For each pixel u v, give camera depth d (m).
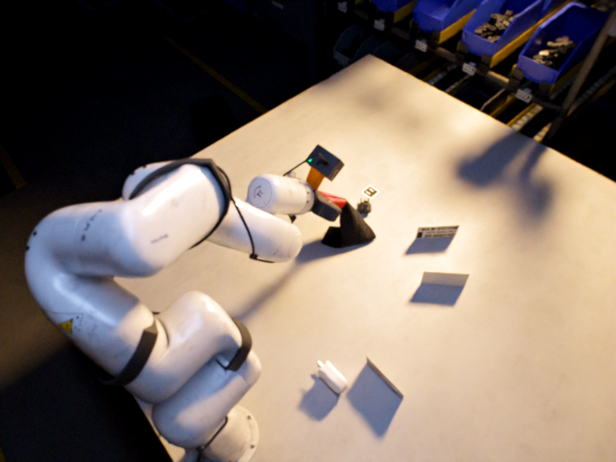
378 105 1.442
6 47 3.413
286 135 1.371
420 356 0.915
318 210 0.875
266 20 2.351
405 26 2.066
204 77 3.010
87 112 2.829
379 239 1.106
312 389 0.884
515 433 0.815
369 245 1.096
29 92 3.007
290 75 2.974
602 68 1.907
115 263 0.411
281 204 0.755
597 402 0.841
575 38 1.408
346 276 1.044
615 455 0.783
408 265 1.054
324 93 1.497
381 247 1.091
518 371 0.885
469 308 0.977
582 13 1.346
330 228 1.118
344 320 0.974
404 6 1.615
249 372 0.617
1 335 1.872
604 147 2.401
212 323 0.552
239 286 1.041
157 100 2.871
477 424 0.828
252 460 0.809
